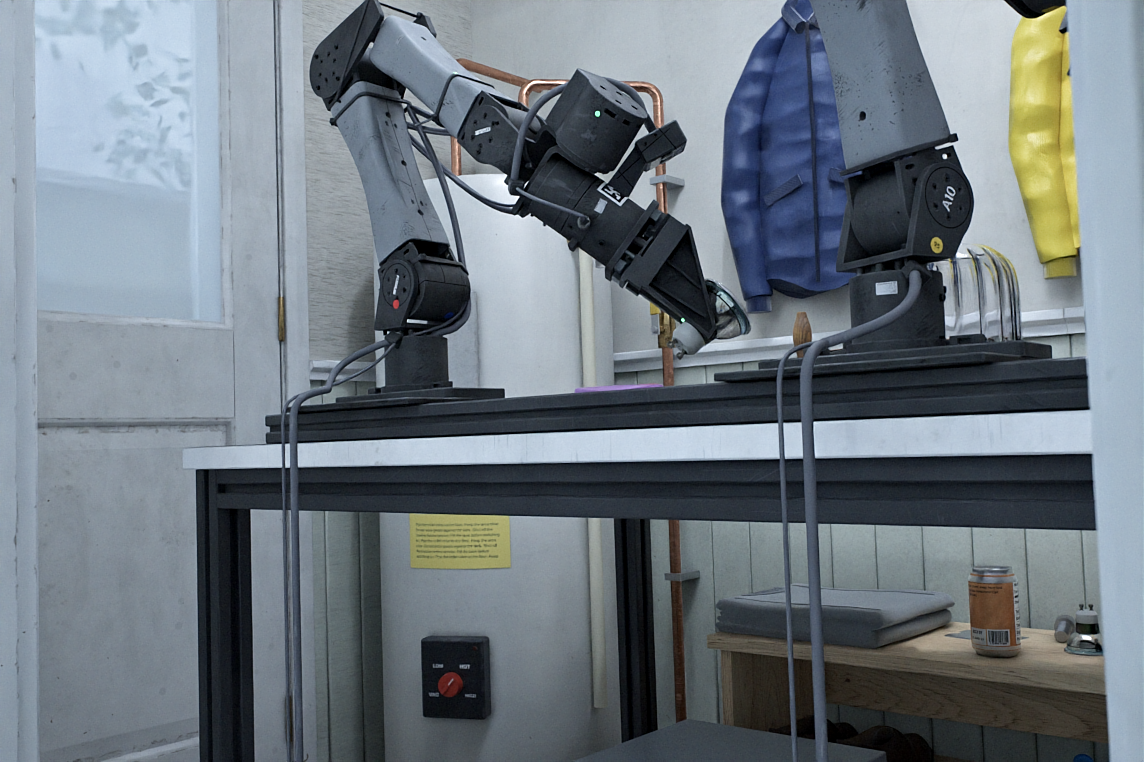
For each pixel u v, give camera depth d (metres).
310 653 2.214
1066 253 1.694
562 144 0.954
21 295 0.954
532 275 2.015
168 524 2.022
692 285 0.960
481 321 1.994
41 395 1.860
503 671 1.959
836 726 1.808
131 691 1.950
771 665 1.848
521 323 2.003
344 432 1.059
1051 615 1.769
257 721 2.132
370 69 1.160
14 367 0.941
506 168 0.991
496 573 1.969
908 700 1.861
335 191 2.348
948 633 1.720
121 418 1.963
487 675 1.939
